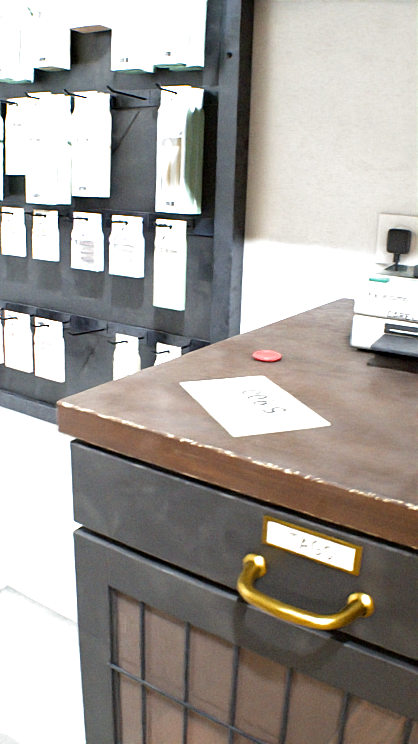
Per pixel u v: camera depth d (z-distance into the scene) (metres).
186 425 0.569
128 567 0.624
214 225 1.244
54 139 1.354
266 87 1.166
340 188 1.140
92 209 1.415
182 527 0.572
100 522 0.629
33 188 1.384
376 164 1.094
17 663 1.695
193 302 1.334
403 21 1.007
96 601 0.664
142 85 1.273
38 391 1.660
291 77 1.135
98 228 1.356
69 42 1.325
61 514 1.778
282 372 0.719
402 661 0.490
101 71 1.318
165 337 1.390
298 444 0.538
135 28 1.172
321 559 0.498
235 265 1.257
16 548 1.937
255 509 0.524
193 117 1.180
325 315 0.992
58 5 1.279
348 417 0.598
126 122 1.316
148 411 0.598
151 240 1.353
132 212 1.358
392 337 0.765
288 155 1.177
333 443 0.542
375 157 1.092
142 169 1.322
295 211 1.197
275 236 1.232
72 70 1.358
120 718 0.707
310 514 0.492
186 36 1.115
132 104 1.292
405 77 1.030
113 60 1.215
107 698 0.698
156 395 0.638
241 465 0.516
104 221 1.402
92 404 0.610
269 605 0.482
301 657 0.535
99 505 0.624
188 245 1.307
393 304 0.768
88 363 1.538
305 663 0.534
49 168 1.356
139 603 0.630
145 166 1.317
